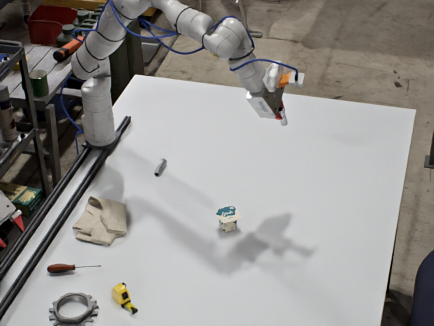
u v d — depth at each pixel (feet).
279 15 17.769
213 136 9.219
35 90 12.080
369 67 15.915
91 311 7.074
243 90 9.988
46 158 13.755
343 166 8.720
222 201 8.297
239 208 8.203
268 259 7.606
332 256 7.619
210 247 7.754
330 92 15.218
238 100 9.809
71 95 13.765
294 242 7.784
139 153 8.991
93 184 8.568
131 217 8.129
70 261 7.644
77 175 8.698
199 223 8.034
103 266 7.580
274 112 7.345
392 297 11.040
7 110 11.041
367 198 8.284
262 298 7.212
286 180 8.549
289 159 8.841
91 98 8.615
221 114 9.575
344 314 7.041
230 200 8.307
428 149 13.718
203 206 8.241
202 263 7.583
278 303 7.160
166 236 7.893
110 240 7.801
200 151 8.995
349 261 7.561
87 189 8.503
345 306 7.114
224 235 7.885
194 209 8.206
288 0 18.347
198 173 8.679
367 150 8.941
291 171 8.670
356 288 7.284
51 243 7.849
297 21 17.525
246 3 18.274
